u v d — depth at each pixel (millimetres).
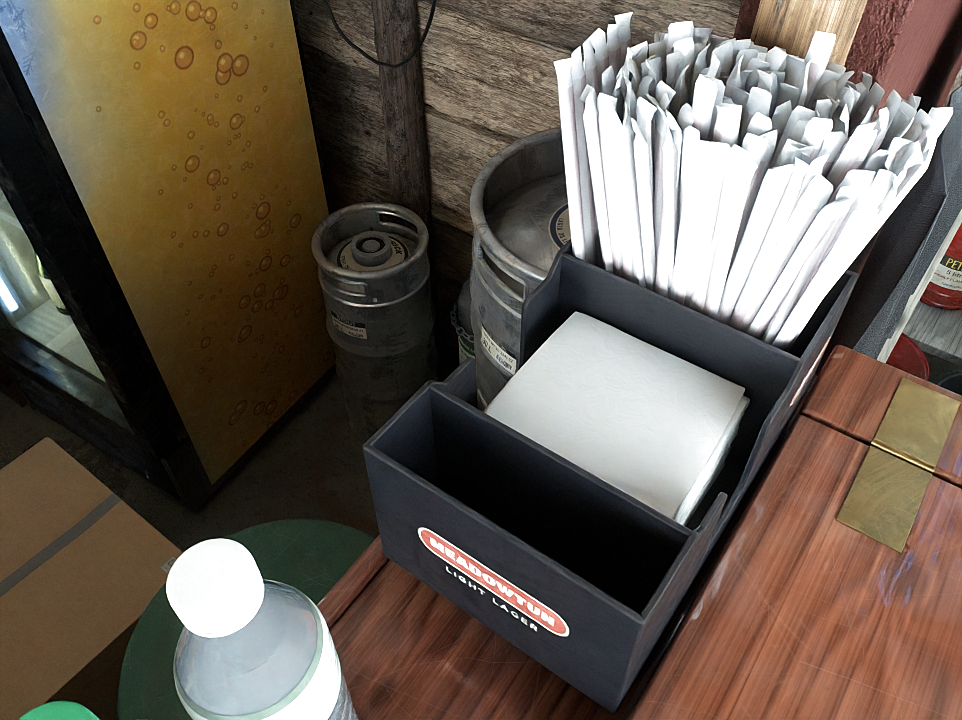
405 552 480
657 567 423
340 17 1576
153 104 1270
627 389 493
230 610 288
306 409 2040
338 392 2076
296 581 1043
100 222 1274
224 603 288
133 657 978
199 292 1526
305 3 1608
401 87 1514
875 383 579
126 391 1468
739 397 489
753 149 399
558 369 504
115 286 1351
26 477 1552
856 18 458
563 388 494
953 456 537
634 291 504
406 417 442
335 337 1712
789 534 499
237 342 1682
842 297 494
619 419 478
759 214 416
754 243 435
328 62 1684
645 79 436
